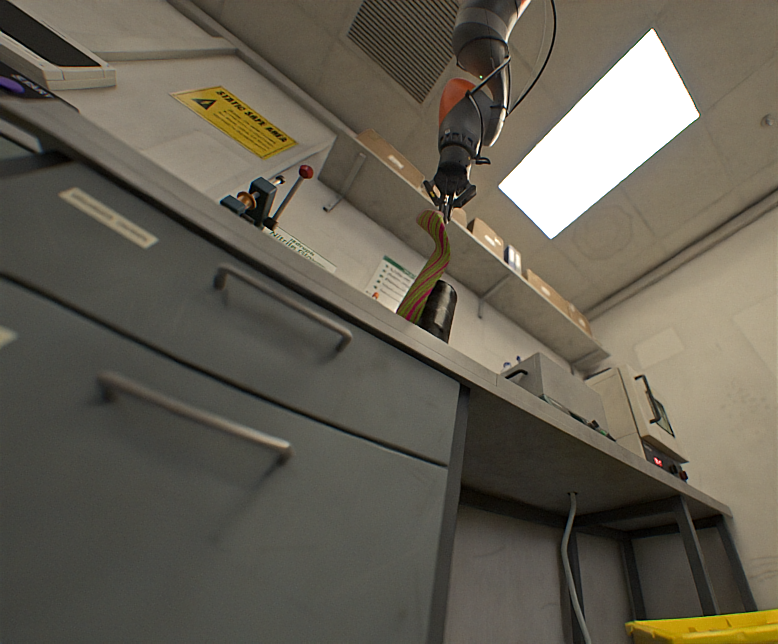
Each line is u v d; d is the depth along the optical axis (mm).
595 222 2083
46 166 226
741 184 1812
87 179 229
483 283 1741
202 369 239
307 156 1342
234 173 1021
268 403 264
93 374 181
